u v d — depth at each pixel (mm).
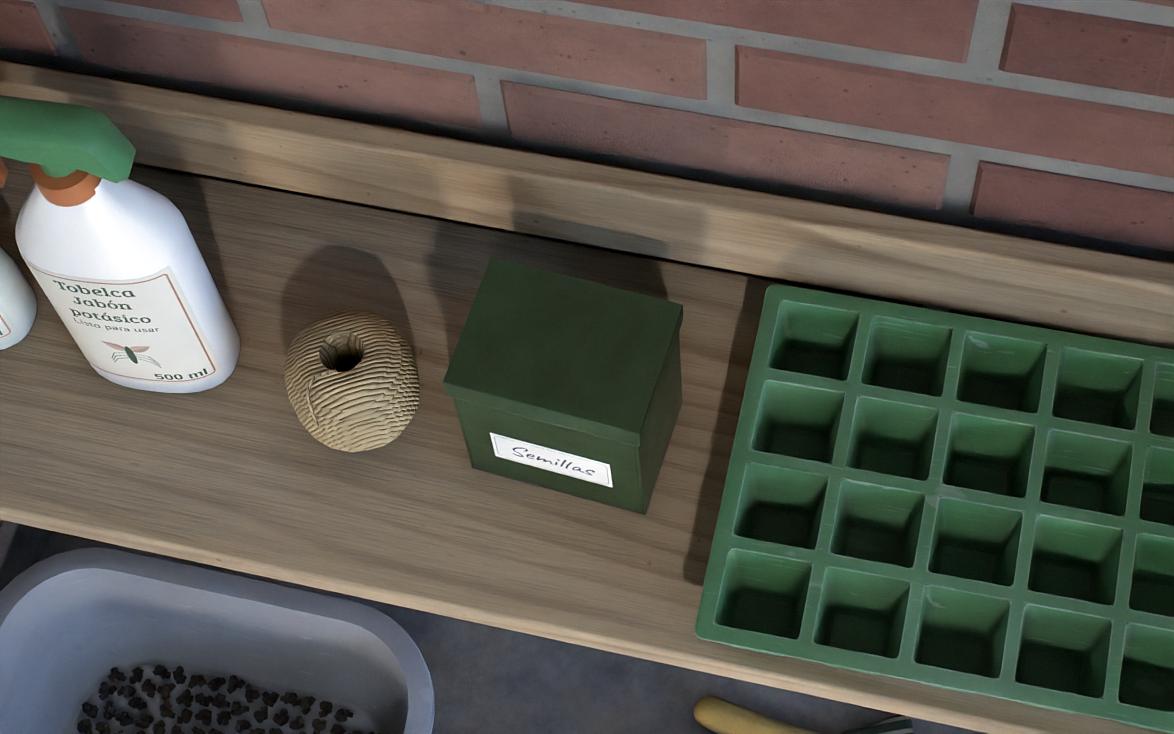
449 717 1648
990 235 1117
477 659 1668
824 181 1135
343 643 1565
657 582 1155
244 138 1200
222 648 1633
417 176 1189
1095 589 1129
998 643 1092
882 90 1044
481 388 1085
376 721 1645
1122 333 1149
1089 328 1153
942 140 1077
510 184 1171
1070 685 1109
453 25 1089
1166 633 1073
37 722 1618
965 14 972
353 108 1199
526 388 1083
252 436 1216
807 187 1145
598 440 1097
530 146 1188
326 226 1278
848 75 1040
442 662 1669
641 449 1100
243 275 1267
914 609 1085
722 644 1136
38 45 1220
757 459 1130
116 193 1069
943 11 974
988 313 1167
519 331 1099
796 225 1132
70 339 1256
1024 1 957
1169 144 1024
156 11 1157
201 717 1648
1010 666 1067
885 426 1164
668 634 1141
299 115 1187
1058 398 1185
